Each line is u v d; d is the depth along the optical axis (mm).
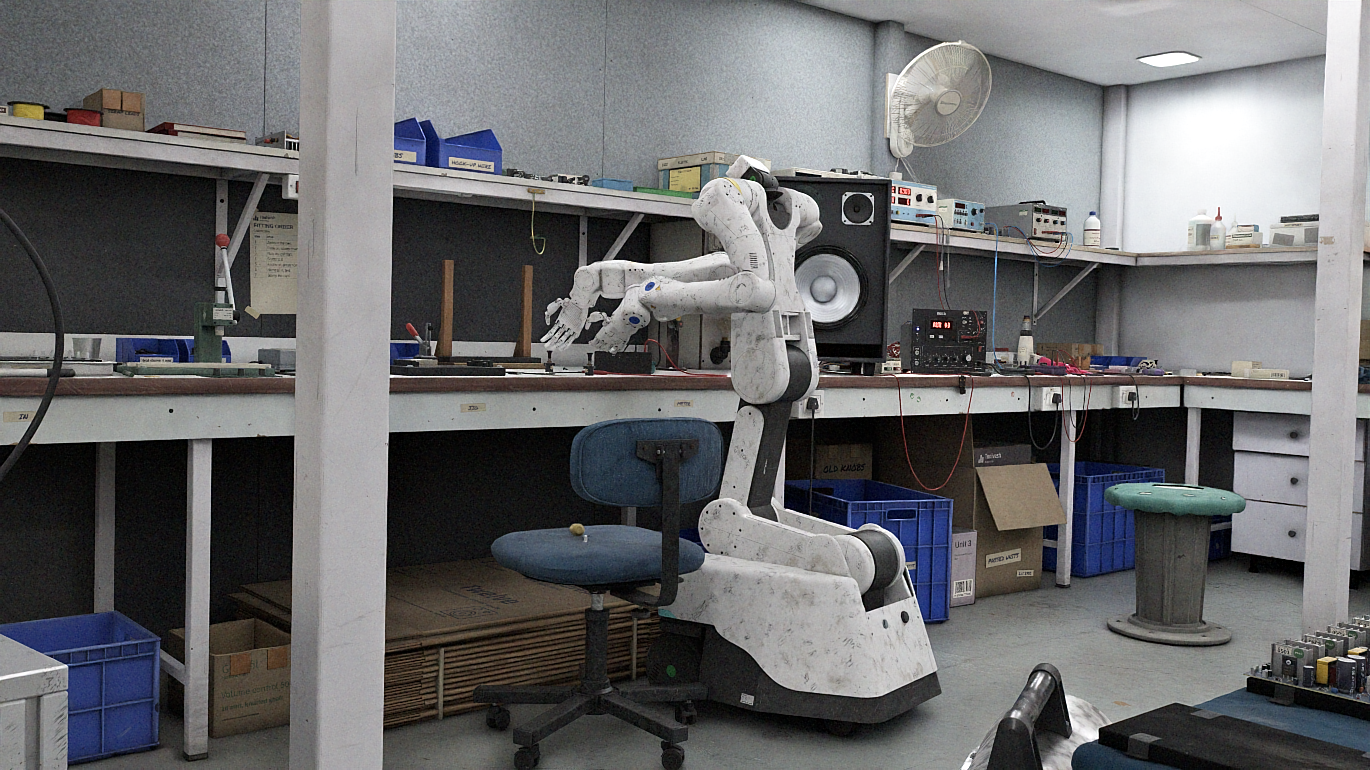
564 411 3174
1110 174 6309
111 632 2897
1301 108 5625
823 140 5017
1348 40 3721
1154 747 1303
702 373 3816
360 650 1683
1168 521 3928
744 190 3043
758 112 4777
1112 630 4048
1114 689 3348
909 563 4040
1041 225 5388
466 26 3941
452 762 2649
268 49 3532
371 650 1694
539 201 3720
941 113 4902
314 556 1654
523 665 3102
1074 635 3964
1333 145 3754
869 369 3993
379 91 1668
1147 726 1364
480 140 3718
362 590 1682
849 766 2688
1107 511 5020
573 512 4289
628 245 4396
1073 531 4978
